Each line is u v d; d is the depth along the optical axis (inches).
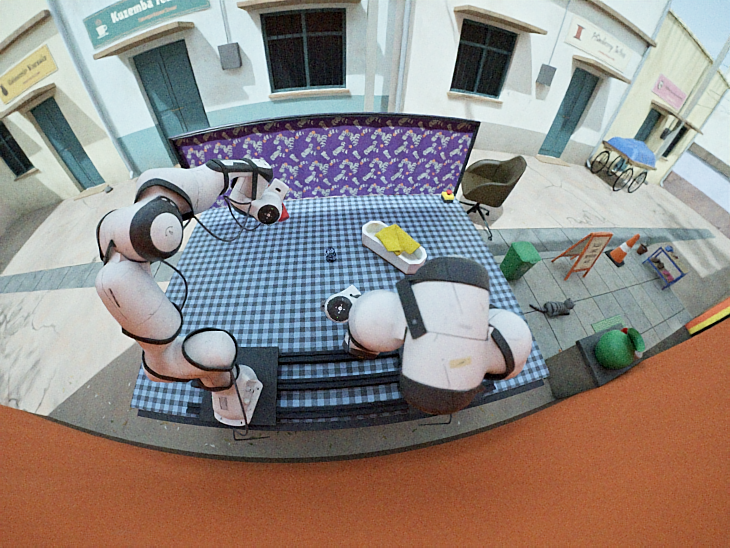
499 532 6.75
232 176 21.01
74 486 8.90
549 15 76.37
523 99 123.82
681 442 4.99
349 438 49.67
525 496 9.31
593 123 130.60
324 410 27.93
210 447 46.08
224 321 37.61
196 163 47.46
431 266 11.47
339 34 97.25
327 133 46.52
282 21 89.29
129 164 129.93
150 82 97.84
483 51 103.32
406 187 59.19
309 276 43.84
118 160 127.34
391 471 25.60
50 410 42.18
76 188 132.51
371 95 112.76
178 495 14.24
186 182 16.11
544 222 103.04
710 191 122.15
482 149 158.31
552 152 162.10
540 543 4.83
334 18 91.08
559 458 12.70
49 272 81.78
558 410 33.45
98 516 6.65
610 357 36.33
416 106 132.23
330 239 50.03
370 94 112.27
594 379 38.77
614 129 131.30
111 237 11.79
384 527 10.28
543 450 16.29
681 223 120.20
